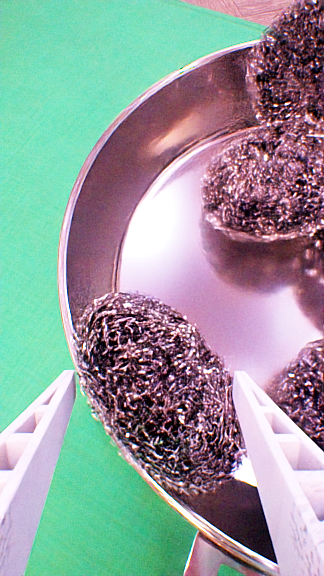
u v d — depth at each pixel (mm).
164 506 196
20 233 265
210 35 339
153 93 236
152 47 336
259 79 244
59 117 307
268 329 224
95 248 222
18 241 263
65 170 285
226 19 347
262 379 213
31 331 237
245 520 161
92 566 187
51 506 198
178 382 141
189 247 248
